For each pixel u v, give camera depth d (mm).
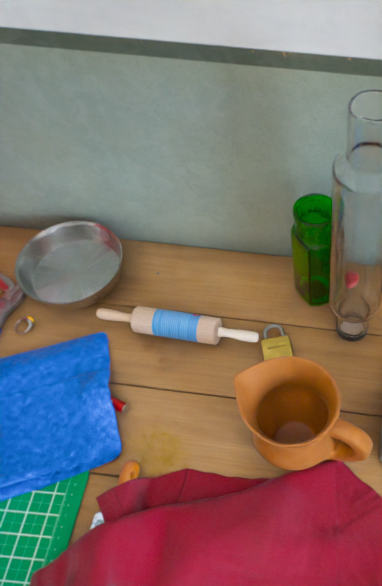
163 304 783
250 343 752
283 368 593
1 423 677
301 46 539
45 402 691
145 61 575
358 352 746
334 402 569
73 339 745
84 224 803
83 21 547
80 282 786
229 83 585
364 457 591
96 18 542
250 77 575
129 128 656
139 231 824
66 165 724
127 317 743
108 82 604
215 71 575
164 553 598
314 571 596
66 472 652
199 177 711
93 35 558
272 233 788
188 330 723
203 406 707
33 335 757
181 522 601
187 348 748
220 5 515
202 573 585
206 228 797
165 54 565
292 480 644
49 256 808
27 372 711
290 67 559
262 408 652
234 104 607
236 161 679
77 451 656
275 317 773
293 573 594
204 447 680
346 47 534
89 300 753
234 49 550
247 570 590
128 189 748
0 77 617
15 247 832
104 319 750
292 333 760
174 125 643
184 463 670
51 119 660
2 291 794
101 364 717
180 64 573
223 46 549
